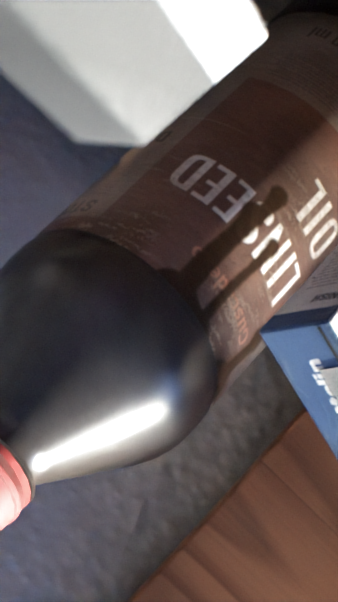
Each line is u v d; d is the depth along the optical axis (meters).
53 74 0.056
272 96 0.490
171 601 0.543
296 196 0.477
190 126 0.486
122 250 0.451
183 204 0.462
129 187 0.469
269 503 0.554
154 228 0.456
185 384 0.451
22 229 0.603
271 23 0.535
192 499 0.590
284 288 0.477
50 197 0.612
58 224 0.470
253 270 0.465
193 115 0.491
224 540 0.549
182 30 0.058
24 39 0.052
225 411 0.607
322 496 0.557
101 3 0.052
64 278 0.446
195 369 0.452
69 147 0.624
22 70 0.056
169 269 0.450
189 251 0.454
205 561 0.547
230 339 0.462
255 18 0.061
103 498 0.579
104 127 0.063
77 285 0.444
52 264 0.451
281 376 0.621
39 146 0.620
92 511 0.576
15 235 0.601
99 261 0.447
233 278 0.460
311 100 0.491
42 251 0.457
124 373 0.442
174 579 0.544
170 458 0.593
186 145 0.478
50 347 0.443
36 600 0.556
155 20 0.056
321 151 0.485
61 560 0.565
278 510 0.554
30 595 0.556
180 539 0.583
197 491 0.592
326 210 0.485
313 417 0.412
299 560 0.552
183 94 0.063
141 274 0.446
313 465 0.558
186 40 0.059
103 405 0.444
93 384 0.442
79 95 0.058
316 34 0.510
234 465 0.599
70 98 0.059
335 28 0.512
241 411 0.609
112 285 0.443
